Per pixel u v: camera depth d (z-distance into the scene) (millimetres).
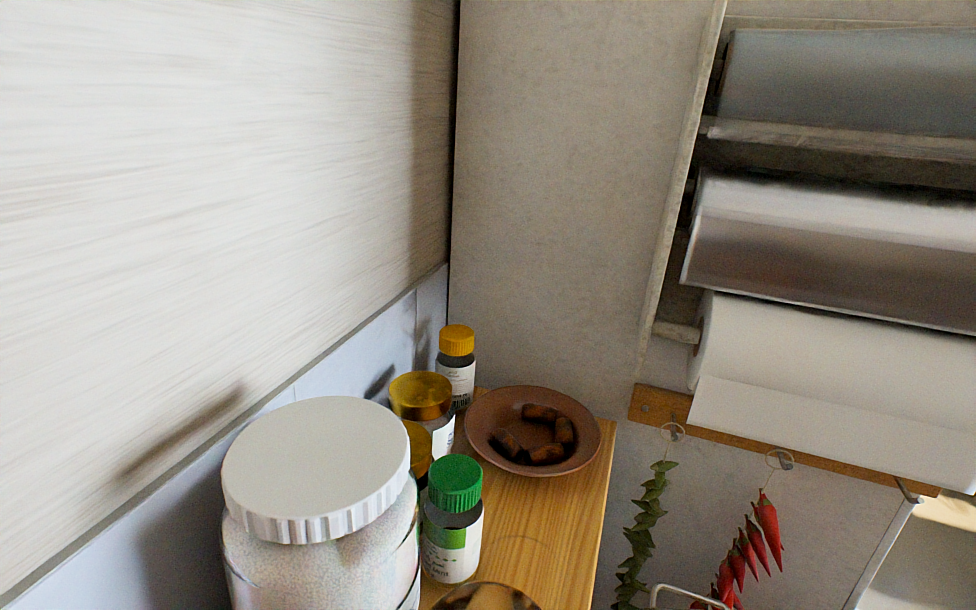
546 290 582
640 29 453
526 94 506
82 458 227
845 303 403
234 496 231
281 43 292
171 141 238
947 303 380
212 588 315
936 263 373
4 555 205
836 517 572
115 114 211
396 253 488
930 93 357
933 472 402
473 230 583
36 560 217
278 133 304
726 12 428
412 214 505
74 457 223
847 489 555
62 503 223
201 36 242
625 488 653
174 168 242
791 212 397
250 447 261
